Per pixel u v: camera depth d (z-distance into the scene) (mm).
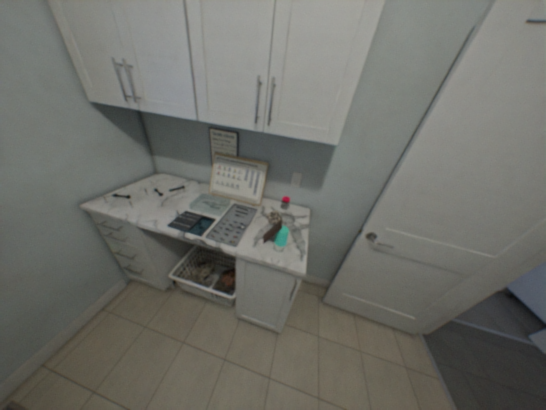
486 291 1048
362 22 515
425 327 1364
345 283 1330
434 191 835
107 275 1279
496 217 814
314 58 593
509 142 671
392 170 998
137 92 816
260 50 613
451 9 655
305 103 669
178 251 1421
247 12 576
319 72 609
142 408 916
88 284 1164
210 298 1414
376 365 1202
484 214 822
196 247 1698
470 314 1628
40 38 740
